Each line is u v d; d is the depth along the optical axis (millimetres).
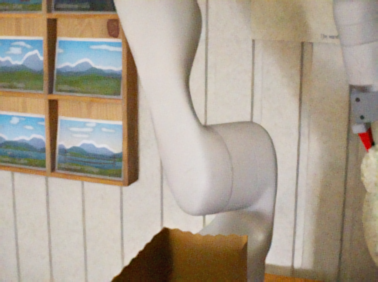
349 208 1212
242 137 729
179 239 671
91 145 1341
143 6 785
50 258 1467
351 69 896
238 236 657
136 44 788
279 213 1255
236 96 1242
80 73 1316
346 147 1187
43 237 1458
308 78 1195
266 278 1205
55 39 1337
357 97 914
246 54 1220
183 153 717
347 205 1213
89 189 1400
